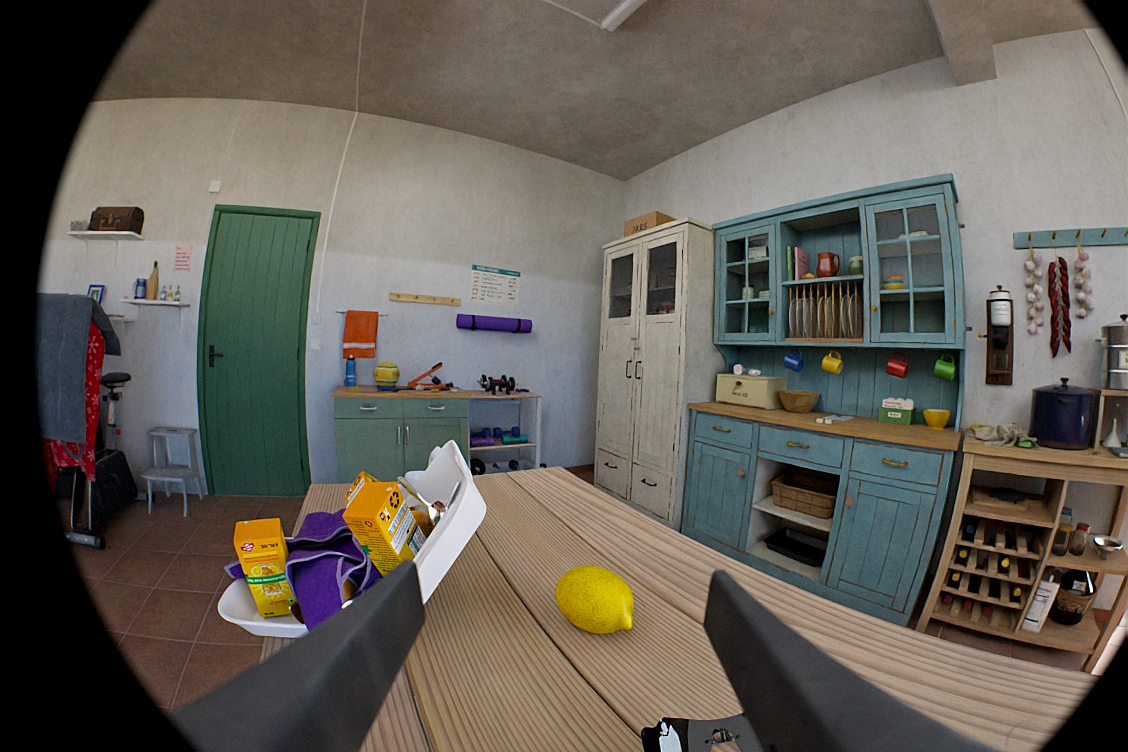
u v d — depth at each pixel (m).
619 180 3.620
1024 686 0.124
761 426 1.814
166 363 1.379
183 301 1.458
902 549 1.154
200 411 1.543
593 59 1.857
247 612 0.212
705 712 0.223
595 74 2.003
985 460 0.956
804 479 2.001
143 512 0.984
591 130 2.698
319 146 1.983
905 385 1.561
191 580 0.799
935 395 1.426
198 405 1.535
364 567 0.285
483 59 1.800
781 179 2.206
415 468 2.183
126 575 0.542
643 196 3.397
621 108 2.382
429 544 0.285
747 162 2.428
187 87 1.114
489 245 2.867
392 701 0.194
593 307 3.479
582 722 0.213
